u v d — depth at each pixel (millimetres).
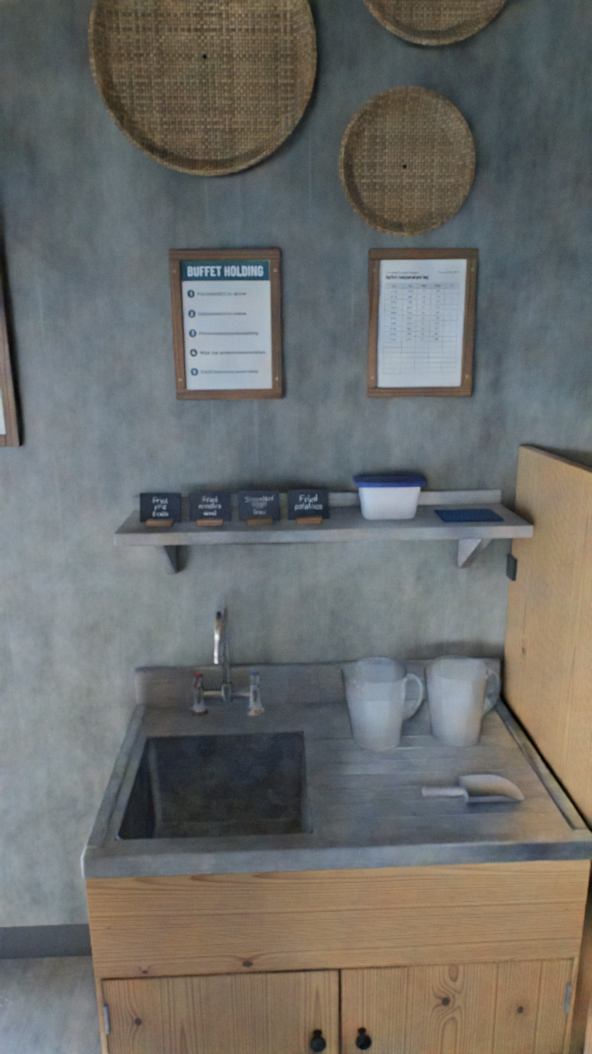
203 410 1691
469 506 1740
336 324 1653
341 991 1405
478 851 1324
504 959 1401
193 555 1782
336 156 1562
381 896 1350
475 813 1420
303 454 1728
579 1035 1454
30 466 1707
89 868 1297
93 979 2002
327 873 1332
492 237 1619
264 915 1350
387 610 1842
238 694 1805
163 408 1686
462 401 1711
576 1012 1467
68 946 2069
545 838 1331
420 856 1321
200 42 1489
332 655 1868
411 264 1618
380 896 1350
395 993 1411
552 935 1391
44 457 1703
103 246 1589
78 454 1705
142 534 1516
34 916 2037
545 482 1576
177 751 1730
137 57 1491
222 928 1353
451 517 1604
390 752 1641
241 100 1520
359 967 1397
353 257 1617
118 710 1882
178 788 1753
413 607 1843
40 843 1976
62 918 2043
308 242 1605
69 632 1820
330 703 1871
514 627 1796
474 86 1538
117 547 1768
